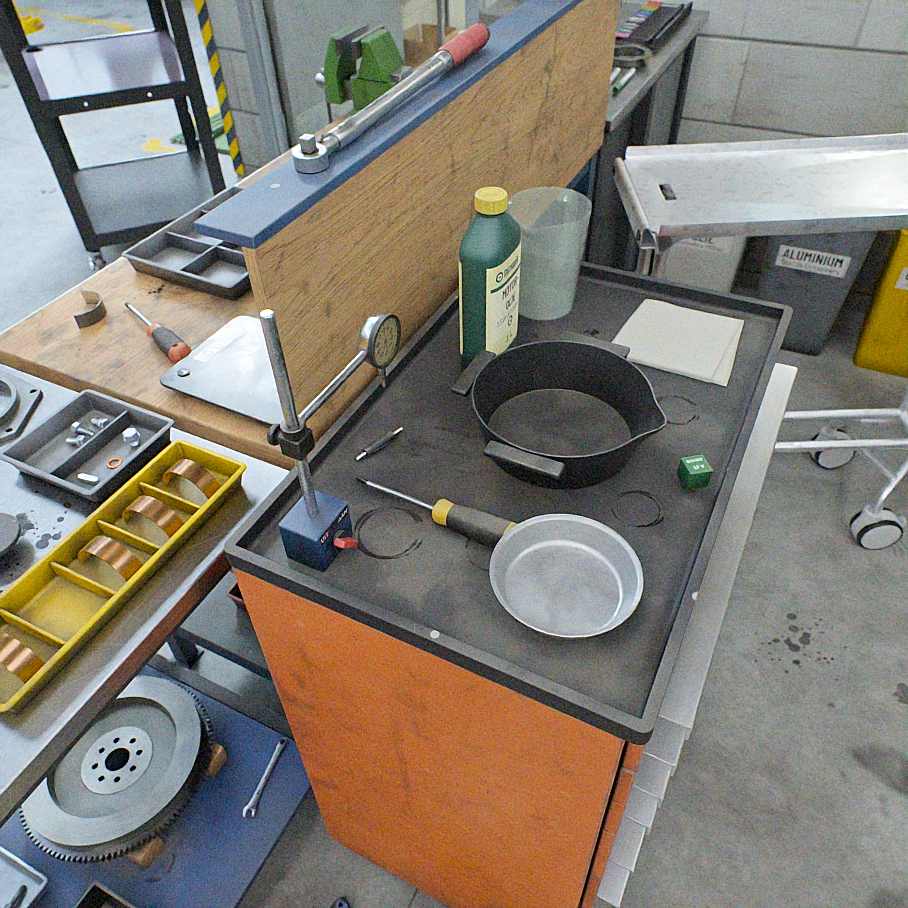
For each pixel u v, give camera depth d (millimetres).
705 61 2461
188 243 1355
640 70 1984
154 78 2722
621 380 948
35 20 4983
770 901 1409
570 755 737
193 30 5417
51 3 5951
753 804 1530
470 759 857
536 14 1275
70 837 1276
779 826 1500
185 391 1051
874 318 2384
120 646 787
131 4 5912
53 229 3352
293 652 897
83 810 1328
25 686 725
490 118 1172
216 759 1412
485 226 908
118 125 4193
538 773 797
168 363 1135
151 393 1084
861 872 1441
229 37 3224
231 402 1031
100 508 886
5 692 751
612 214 2417
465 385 911
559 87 1397
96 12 5767
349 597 750
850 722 1647
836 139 1578
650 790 828
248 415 1011
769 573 1930
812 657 1759
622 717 653
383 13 3808
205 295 1267
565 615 741
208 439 1054
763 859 1459
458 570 797
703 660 757
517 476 881
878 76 2284
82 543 870
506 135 1246
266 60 3261
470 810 960
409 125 964
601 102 1650
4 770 699
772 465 2203
